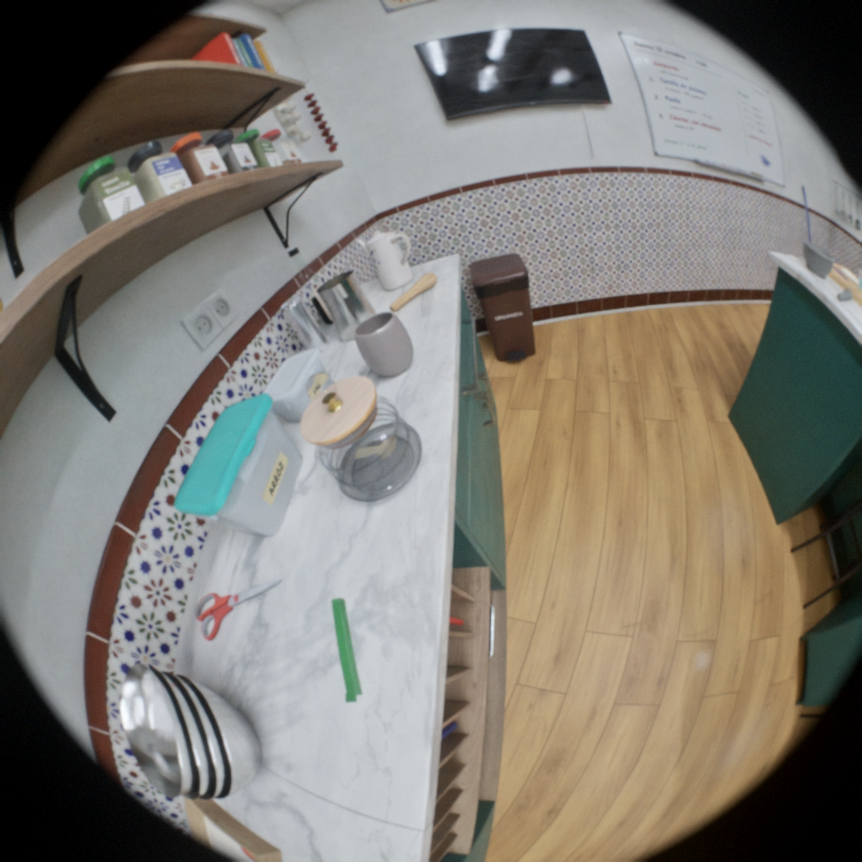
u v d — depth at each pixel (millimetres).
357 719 189
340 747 165
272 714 195
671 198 1126
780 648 319
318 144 892
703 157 791
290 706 203
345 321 660
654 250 1445
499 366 1854
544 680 729
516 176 1269
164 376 389
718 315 1499
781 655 293
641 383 1399
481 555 580
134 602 235
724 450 976
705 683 450
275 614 291
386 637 247
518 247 1626
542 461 1323
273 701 208
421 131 1102
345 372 606
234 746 117
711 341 1386
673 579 779
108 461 263
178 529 369
